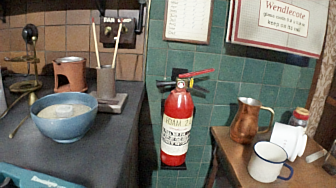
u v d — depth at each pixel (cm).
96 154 25.1
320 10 51.1
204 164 81.2
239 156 51.8
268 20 53.0
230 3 55.0
